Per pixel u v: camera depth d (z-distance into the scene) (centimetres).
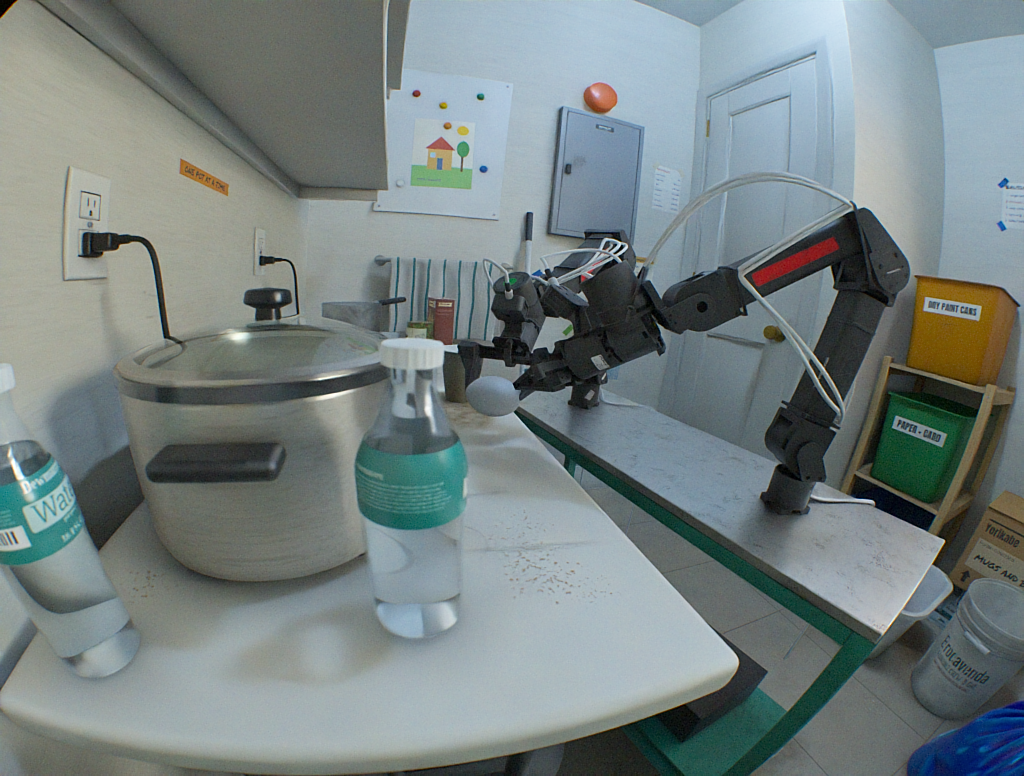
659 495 53.5
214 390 20.1
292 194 95.9
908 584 32.4
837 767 54.4
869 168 91.2
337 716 17.4
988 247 95.3
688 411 174.1
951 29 66.8
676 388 181.8
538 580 31.6
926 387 128.5
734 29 116.0
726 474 61.1
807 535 43.6
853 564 37.1
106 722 11.6
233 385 20.8
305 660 20.8
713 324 42.2
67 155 19.6
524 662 23.2
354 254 133.6
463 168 132.9
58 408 24.2
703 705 53.6
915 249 109.0
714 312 41.2
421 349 19.3
